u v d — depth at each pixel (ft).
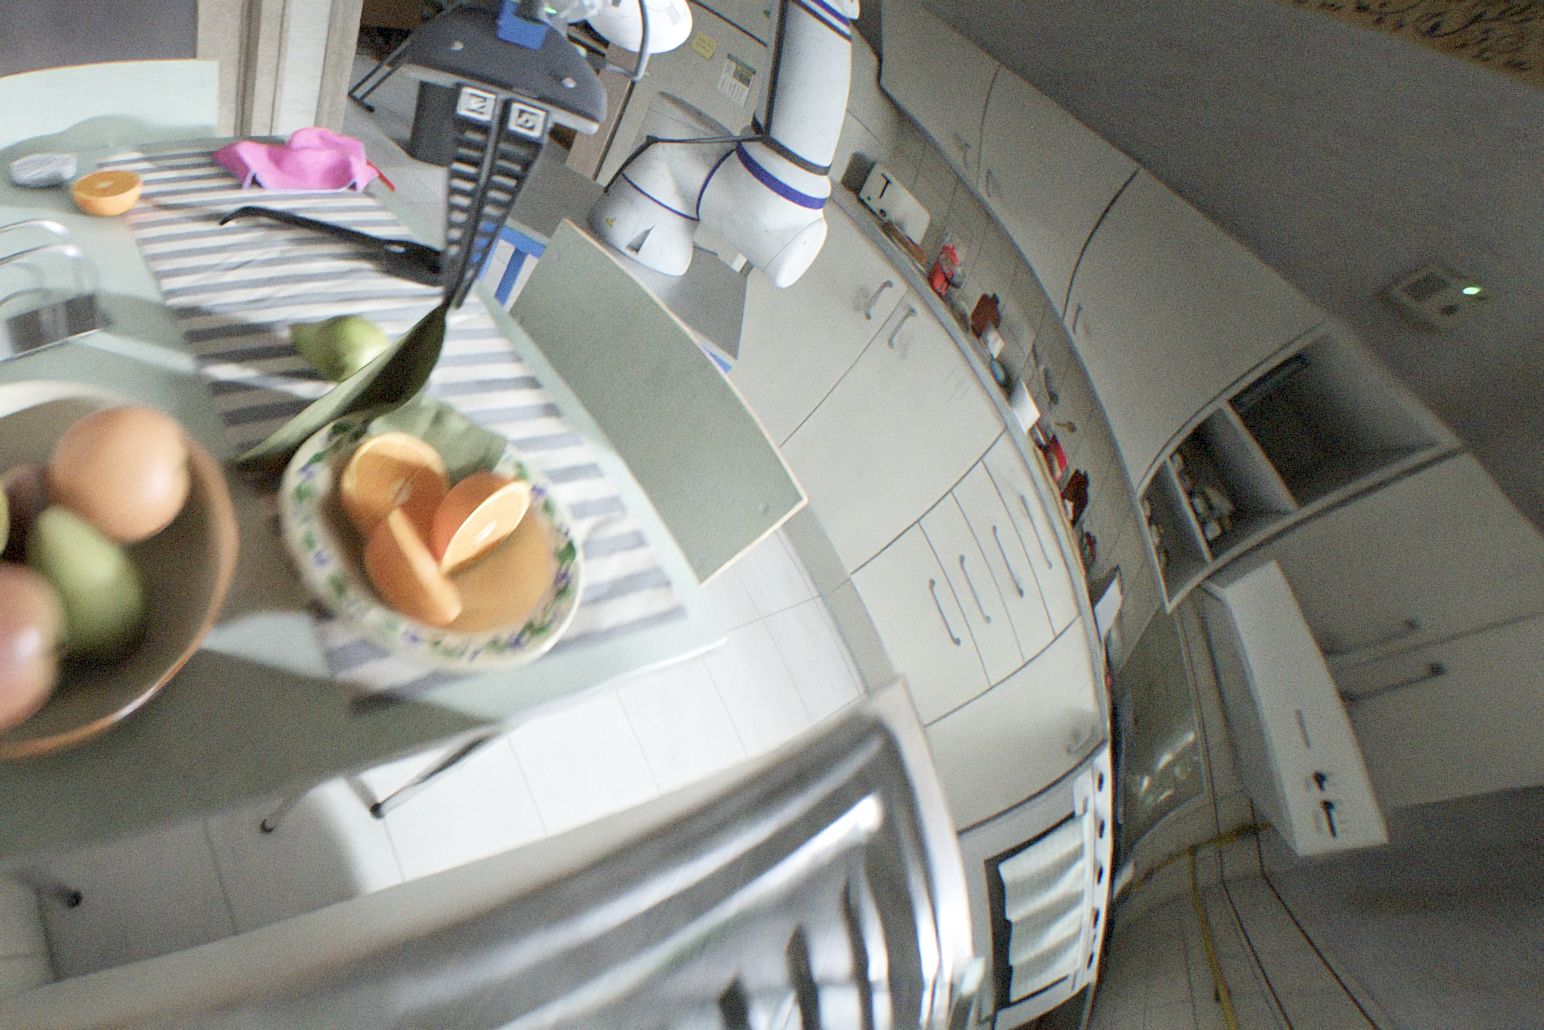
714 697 3.862
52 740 0.914
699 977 0.588
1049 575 1.466
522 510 1.220
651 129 1.991
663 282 2.498
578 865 0.635
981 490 2.109
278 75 3.736
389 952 0.608
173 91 2.334
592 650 1.280
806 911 0.605
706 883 0.611
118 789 1.175
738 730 3.762
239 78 3.924
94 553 1.032
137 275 1.762
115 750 1.203
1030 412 1.235
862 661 3.878
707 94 2.912
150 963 2.328
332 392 1.213
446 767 2.608
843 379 3.206
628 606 1.322
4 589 0.839
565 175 2.945
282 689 1.248
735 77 2.481
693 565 1.633
